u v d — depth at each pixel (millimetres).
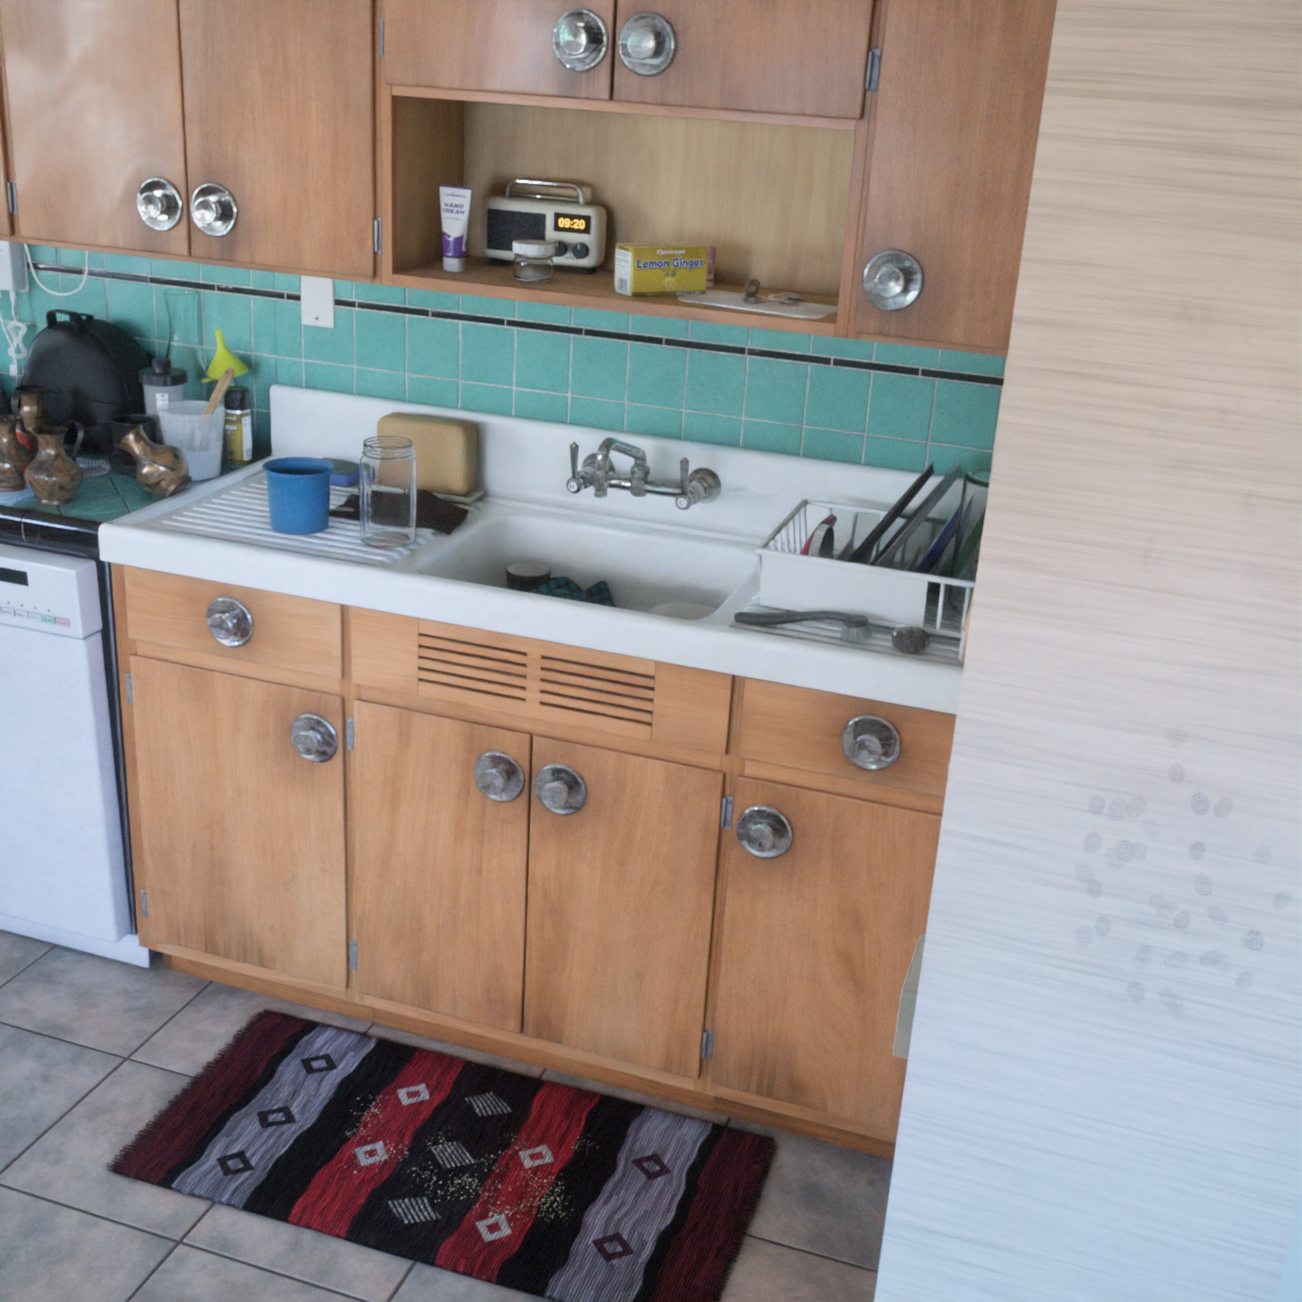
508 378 2901
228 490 2881
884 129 2251
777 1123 2684
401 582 2453
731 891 2465
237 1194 2453
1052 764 966
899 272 2283
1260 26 798
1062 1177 1061
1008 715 964
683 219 2697
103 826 2801
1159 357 867
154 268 3067
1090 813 968
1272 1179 1011
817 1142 2664
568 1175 2544
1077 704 948
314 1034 2850
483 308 2870
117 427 2891
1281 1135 999
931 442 2686
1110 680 936
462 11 2393
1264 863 943
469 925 2656
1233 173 825
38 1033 2823
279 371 3053
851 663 2251
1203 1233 1040
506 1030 2719
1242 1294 1046
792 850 2406
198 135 2607
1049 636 940
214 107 2580
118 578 2666
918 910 2370
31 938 3103
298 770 2664
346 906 2736
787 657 2280
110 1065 2747
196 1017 2892
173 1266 2318
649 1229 2439
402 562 2576
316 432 3035
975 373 2624
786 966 2478
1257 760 924
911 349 2643
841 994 2463
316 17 2472
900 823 2331
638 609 2841
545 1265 2353
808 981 2474
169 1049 2799
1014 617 943
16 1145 2542
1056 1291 1093
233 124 2580
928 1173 1095
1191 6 805
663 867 2492
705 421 2804
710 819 2434
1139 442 885
